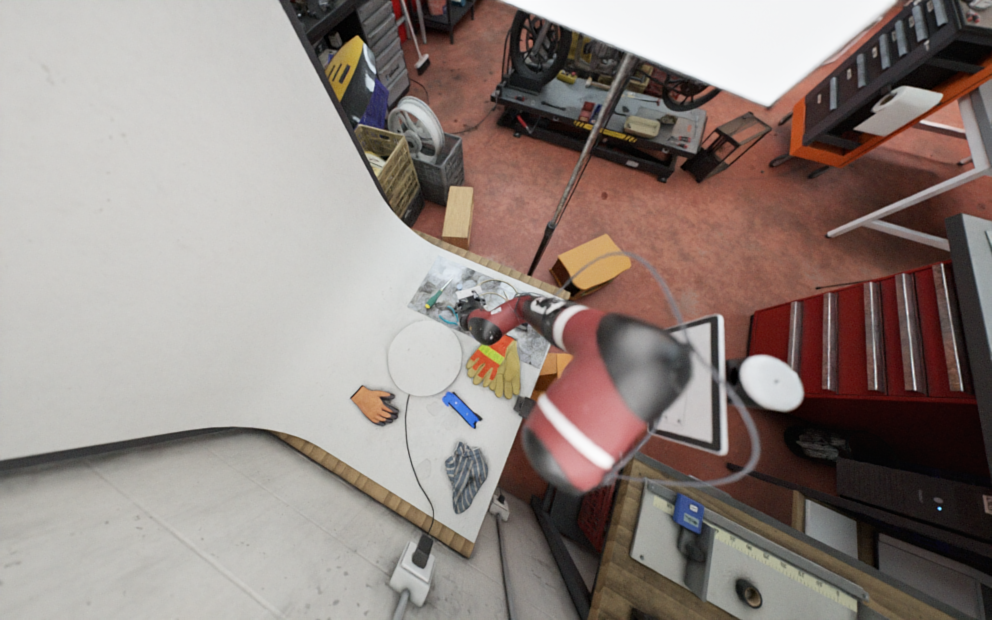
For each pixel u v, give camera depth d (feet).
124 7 1.072
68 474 1.515
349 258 2.962
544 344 3.137
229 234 1.775
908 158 7.456
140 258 1.425
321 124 2.045
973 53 4.823
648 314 5.970
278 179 1.920
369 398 2.877
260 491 2.068
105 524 1.370
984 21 4.492
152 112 1.252
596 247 5.756
